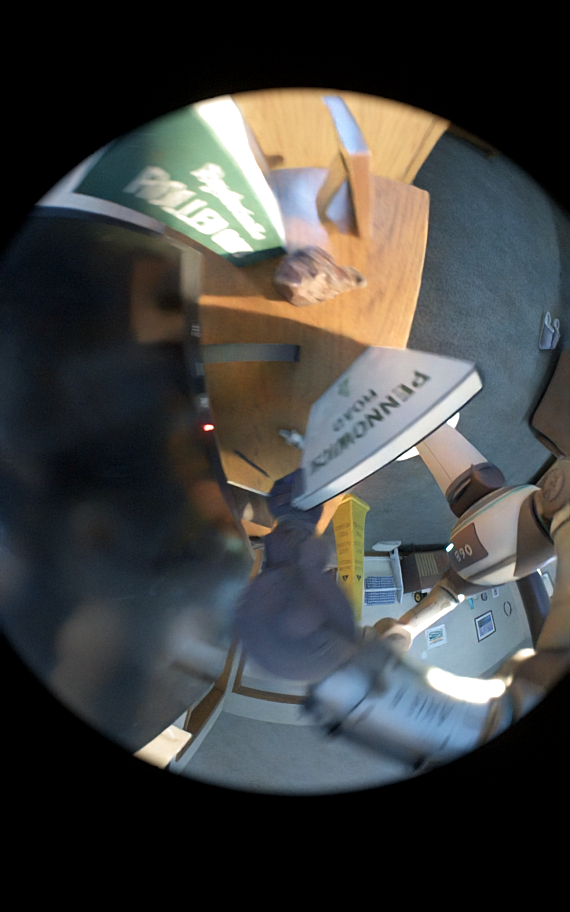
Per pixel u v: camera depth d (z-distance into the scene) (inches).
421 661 24.22
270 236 3.58
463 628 30.40
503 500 5.38
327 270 4.34
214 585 9.63
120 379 2.81
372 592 58.19
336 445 4.33
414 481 41.98
